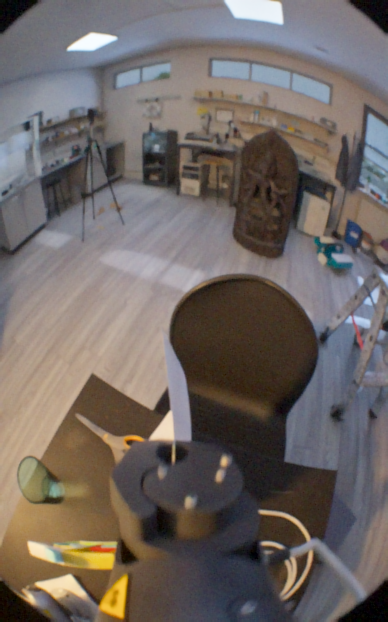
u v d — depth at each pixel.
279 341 0.632
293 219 3.210
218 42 1.987
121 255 2.225
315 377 1.368
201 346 0.718
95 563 0.122
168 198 3.359
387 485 0.677
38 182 2.310
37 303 1.708
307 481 0.345
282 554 0.063
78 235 2.547
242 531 0.058
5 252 2.384
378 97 1.331
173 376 0.250
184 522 0.057
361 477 0.809
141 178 4.226
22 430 0.944
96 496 0.315
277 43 1.520
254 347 0.668
